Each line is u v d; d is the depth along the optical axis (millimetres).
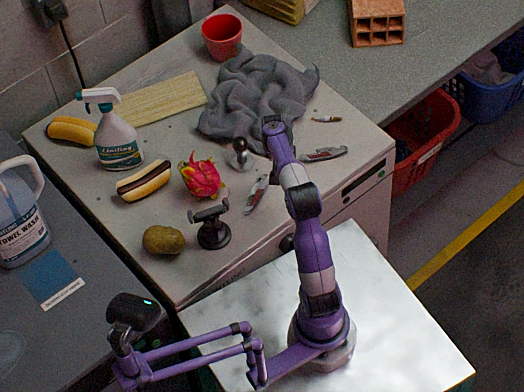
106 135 2277
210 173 2261
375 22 2634
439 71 2599
